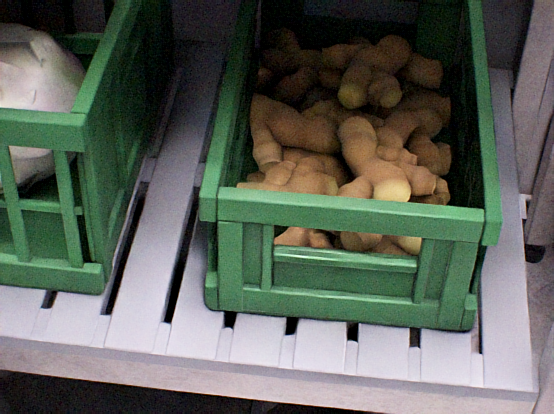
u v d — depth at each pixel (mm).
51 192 838
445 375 735
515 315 777
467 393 736
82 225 812
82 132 658
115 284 1105
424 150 826
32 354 761
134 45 802
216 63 989
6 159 686
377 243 776
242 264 728
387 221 685
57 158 680
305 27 927
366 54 851
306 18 925
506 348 754
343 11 995
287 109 838
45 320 760
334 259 717
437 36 921
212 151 716
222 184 717
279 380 749
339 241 779
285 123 830
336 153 841
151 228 830
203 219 699
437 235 690
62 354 756
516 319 774
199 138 910
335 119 833
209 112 936
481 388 731
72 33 963
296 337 756
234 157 835
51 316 761
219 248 717
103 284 769
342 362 741
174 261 806
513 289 796
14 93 748
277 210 687
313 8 996
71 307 768
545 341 1068
